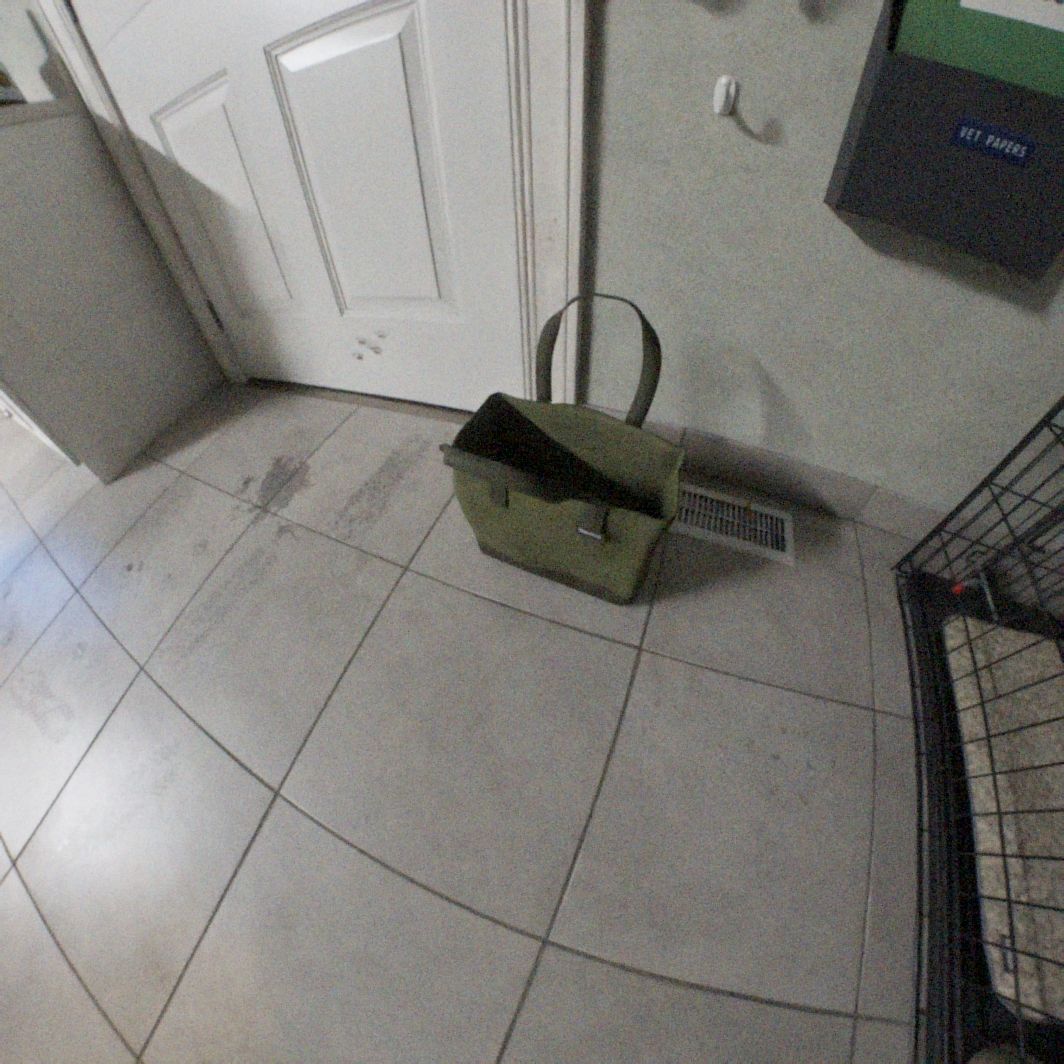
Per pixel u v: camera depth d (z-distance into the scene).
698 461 0.744
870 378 0.486
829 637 0.541
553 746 0.474
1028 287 0.286
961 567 0.598
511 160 0.449
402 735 0.482
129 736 0.439
